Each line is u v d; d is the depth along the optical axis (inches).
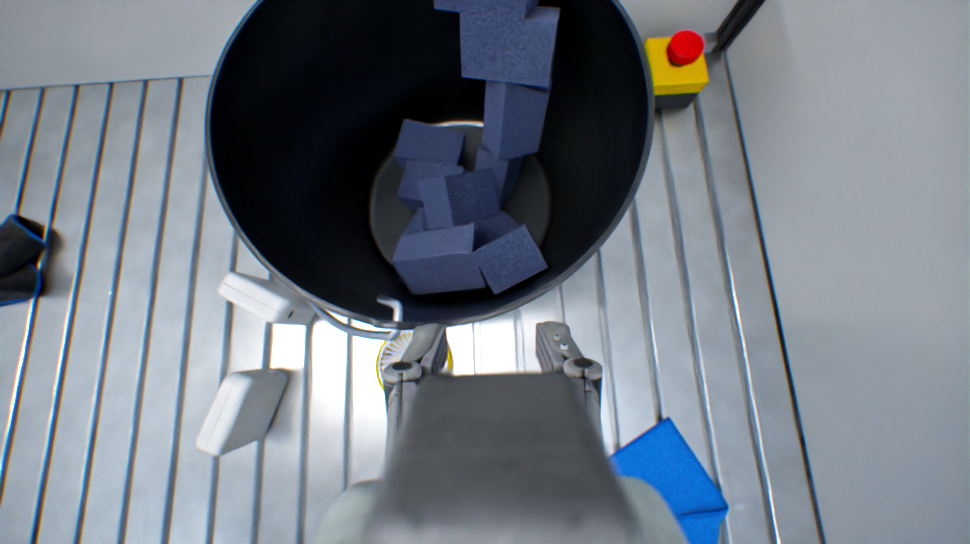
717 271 18.27
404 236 14.60
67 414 18.06
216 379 18.12
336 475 17.08
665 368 17.47
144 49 19.47
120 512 17.12
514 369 17.71
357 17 13.92
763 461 16.60
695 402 17.13
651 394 17.27
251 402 15.49
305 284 10.41
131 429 17.83
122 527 17.14
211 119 10.74
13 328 19.00
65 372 18.76
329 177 16.22
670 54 17.48
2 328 19.02
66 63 20.14
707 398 17.16
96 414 18.19
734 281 18.14
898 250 12.33
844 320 14.39
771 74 17.39
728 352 17.51
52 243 19.84
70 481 17.45
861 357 13.79
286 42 12.76
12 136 21.22
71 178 20.55
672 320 17.89
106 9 17.13
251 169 11.95
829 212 14.78
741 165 19.29
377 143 18.82
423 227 15.36
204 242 19.54
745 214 18.77
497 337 18.03
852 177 13.76
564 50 13.79
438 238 13.94
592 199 13.11
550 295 18.33
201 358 18.35
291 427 17.56
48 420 18.03
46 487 17.43
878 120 12.74
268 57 12.43
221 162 10.78
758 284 18.07
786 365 41.15
